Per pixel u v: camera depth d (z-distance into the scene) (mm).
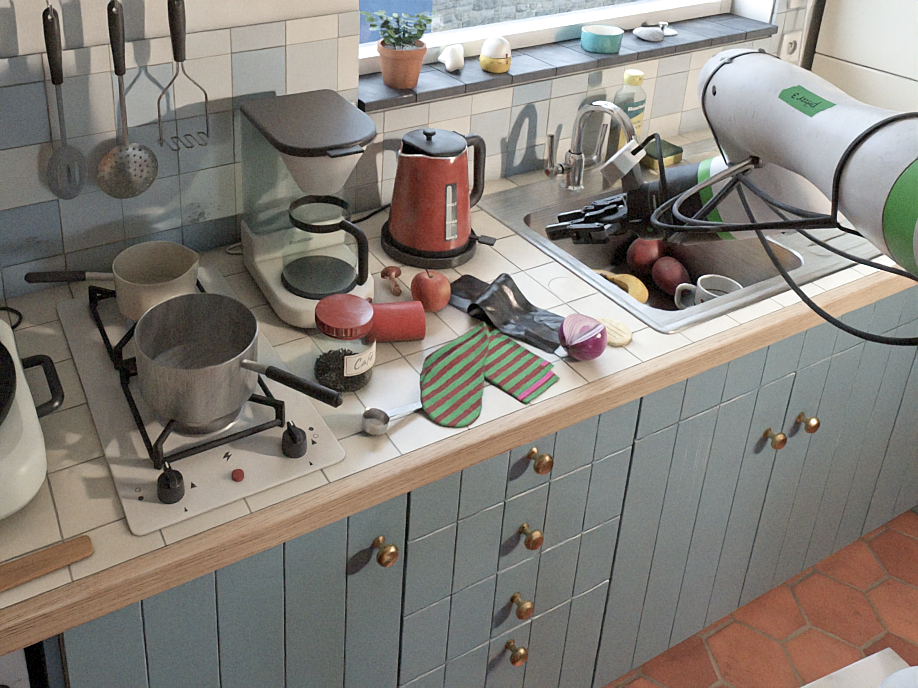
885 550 1956
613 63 1845
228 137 1508
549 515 1300
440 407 1153
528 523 1282
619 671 1559
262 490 1026
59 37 1265
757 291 1411
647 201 1058
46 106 1347
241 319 1186
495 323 1322
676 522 1477
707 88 940
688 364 1258
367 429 1105
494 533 1252
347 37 1550
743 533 1600
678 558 1521
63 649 975
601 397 1189
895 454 1790
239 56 1467
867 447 1719
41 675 1211
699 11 2122
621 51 1873
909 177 616
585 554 1380
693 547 1532
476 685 1362
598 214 1112
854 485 1749
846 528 1801
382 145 1664
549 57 1838
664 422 1358
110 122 1402
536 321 1339
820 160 729
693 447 1422
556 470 1270
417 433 1115
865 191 654
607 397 1195
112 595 912
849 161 683
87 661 983
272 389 1193
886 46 1978
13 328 1337
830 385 1565
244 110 1374
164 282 1254
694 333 1310
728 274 1662
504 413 1149
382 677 1244
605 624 1481
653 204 1051
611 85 1892
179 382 1053
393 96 1620
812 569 1911
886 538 1987
